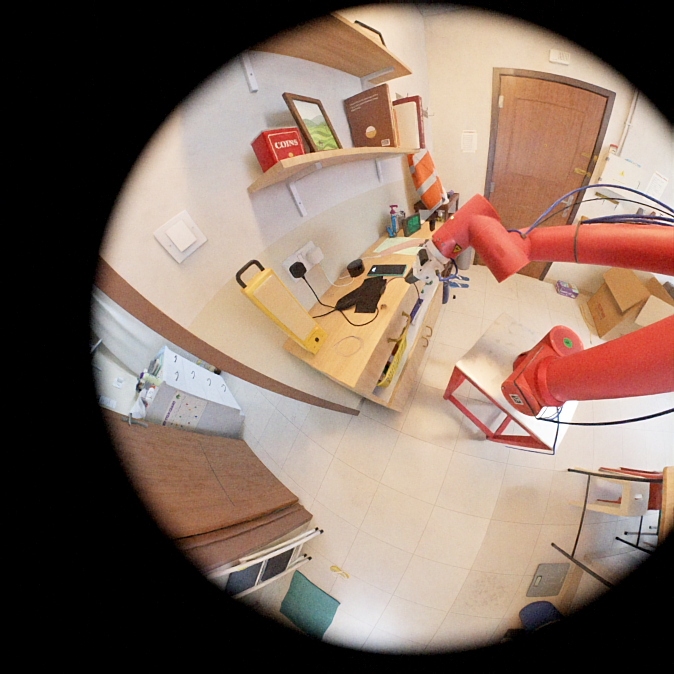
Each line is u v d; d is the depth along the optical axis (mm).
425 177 802
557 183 888
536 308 1524
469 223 271
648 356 82
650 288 802
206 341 225
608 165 488
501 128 730
